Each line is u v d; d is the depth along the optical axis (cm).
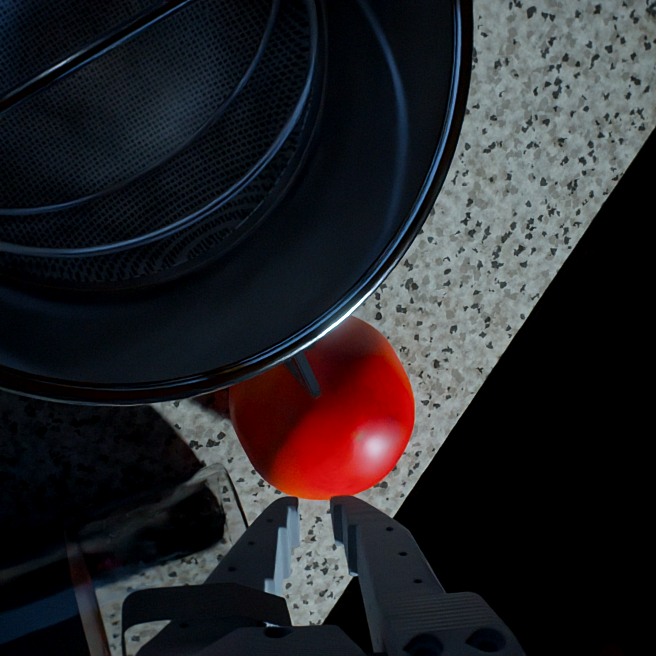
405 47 15.3
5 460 26.0
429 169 14.2
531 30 27.9
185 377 13.7
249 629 14.2
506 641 13.4
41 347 14.3
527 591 161.8
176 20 22.1
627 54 29.3
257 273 17.2
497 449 150.0
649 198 146.0
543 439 152.8
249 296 16.4
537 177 29.5
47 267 19.4
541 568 161.6
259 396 24.3
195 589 16.2
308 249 16.5
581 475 158.2
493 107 28.2
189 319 16.3
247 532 19.2
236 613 15.6
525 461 152.8
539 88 28.6
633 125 30.2
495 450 150.1
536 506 156.6
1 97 17.4
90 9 21.9
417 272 29.0
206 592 16.1
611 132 30.0
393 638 13.6
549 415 151.9
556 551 161.4
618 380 155.0
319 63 19.3
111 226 21.4
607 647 158.5
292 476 24.5
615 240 146.0
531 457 153.0
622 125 30.0
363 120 16.9
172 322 16.4
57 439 26.4
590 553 164.5
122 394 13.4
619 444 159.2
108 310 17.3
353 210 16.0
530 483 154.6
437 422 30.9
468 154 28.4
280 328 14.5
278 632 14.3
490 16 27.3
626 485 162.7
